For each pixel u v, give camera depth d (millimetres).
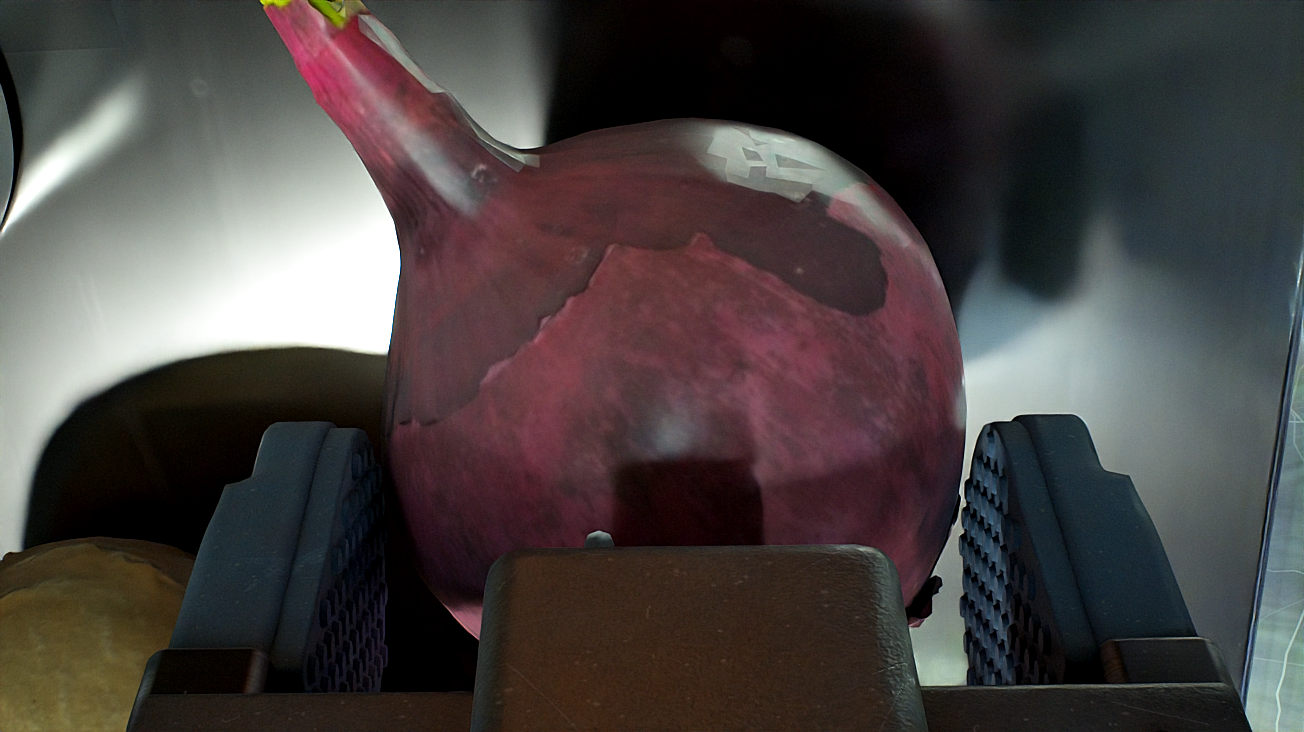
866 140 244
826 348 197
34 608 278
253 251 275
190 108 263
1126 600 183
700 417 194
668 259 198
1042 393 260
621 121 250
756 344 195
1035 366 258
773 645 135
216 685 172
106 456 303
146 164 270
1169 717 160
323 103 209
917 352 206
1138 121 235
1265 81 229
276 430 211
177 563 289
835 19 236
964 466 269
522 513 200
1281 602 342
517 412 199
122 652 269
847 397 197
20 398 300
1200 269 244
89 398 297
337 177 264
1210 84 230
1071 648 178
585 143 217
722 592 140
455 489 206
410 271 215
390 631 312
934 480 210
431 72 252
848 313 200
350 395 286
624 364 195
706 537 195
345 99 208
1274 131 232
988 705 161
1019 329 255
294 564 190
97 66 263
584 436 196
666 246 199
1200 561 270
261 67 257
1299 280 243
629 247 200
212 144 266
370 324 278
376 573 221
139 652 269
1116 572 186
